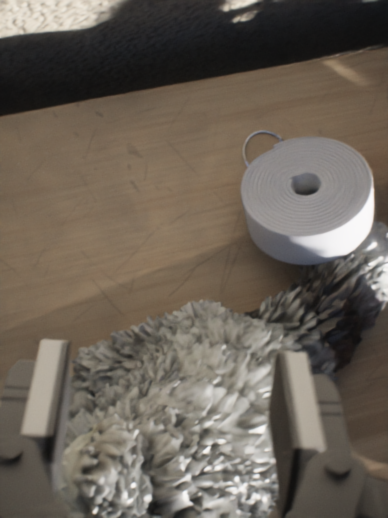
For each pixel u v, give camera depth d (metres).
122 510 0.378
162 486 0.398
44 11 0.549
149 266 0.601
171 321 0.553
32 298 0.582
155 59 0.691
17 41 0.585
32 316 0.581
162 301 0.600
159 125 0.617
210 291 0.607
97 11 0.570
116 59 0.668
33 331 0.579
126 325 0.592
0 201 0.587
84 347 0.573
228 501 0.423
